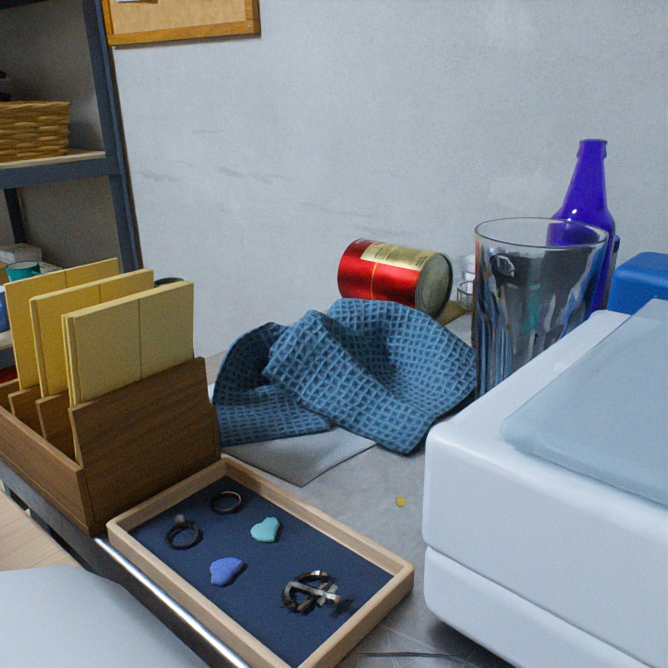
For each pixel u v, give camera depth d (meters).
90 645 0.161
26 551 0.307
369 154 1.044
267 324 0.561
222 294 1.448
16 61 1.781
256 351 0.571
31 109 1.391
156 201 1.516
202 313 1.529
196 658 0.186
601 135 0.791
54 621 0.167
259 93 1.173
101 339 0.359
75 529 0.404
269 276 1.315
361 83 1.012
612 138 0.784
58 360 0.396
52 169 1.422
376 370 0.573
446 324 0.709
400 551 0.373
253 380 0.574
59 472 0.389
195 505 0.408
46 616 0.168
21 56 1.752
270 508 0.404
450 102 0.917
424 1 0.897
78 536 0.404
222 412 0.523
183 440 0.426
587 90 0.786
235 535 0.381
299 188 1.178
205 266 1.460
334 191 1.121
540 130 0.841
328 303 1.219
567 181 0.837
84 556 0.408
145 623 0.188
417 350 0.584
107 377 0.374
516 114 0.856
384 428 0.490
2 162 1.386
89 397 0.370
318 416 0.515
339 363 0.523
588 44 0.770
